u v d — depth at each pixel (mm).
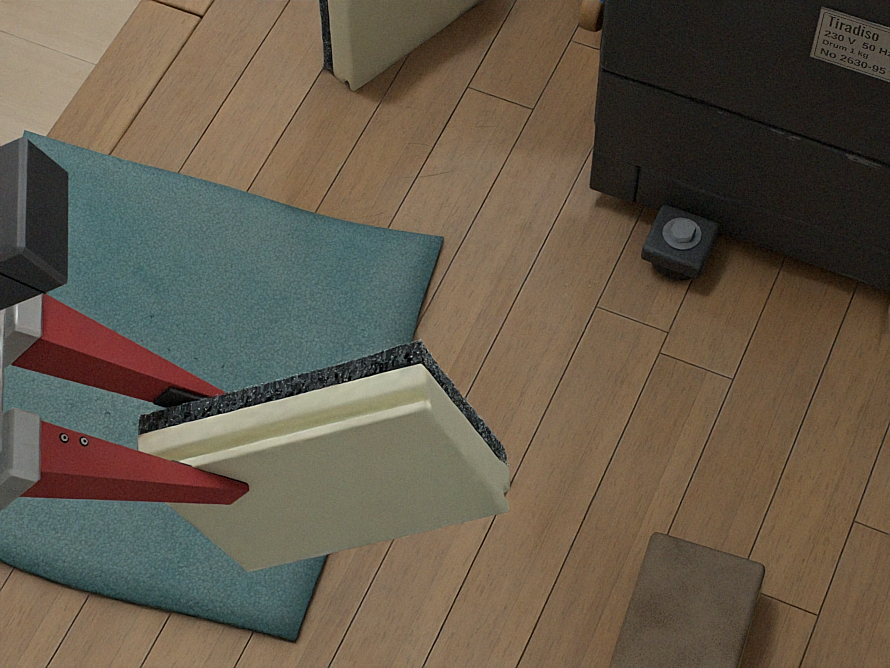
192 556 1012
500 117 1173
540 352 1084
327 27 1157
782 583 1008
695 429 1057
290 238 1120
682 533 1023
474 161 1155
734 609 963
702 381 1073
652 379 1074
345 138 1165
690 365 1079
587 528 1025
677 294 1104
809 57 964
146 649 989
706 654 950
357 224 1125
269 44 1205
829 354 1084
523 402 1067
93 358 669
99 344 672
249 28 1212
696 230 1097
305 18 1216
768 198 1066
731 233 1106
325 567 1014
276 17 1217
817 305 1100
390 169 1152
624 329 1092
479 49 1202
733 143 1041
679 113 1040
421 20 1186
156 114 1176
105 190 1139
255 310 1093
